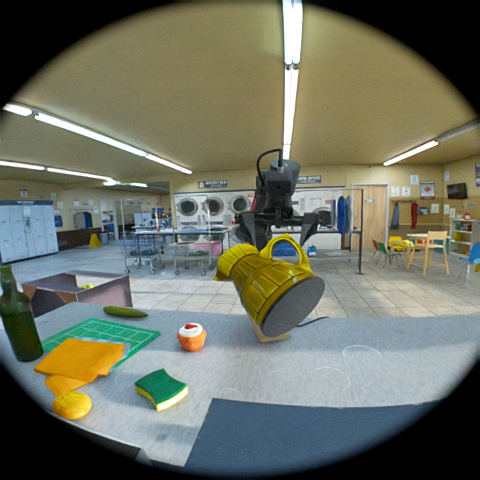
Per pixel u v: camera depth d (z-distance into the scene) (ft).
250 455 0.466
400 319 2.338
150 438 1.072
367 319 2.405
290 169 1.524
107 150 13.760
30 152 12.353
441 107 7.821
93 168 18.799
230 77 6.539
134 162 17.644
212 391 1.469
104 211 49.568
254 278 1.070
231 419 0.587
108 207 51.597
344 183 20.921
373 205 20.947
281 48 5.157
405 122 9.913
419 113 8.726
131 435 1.079
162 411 1.284
